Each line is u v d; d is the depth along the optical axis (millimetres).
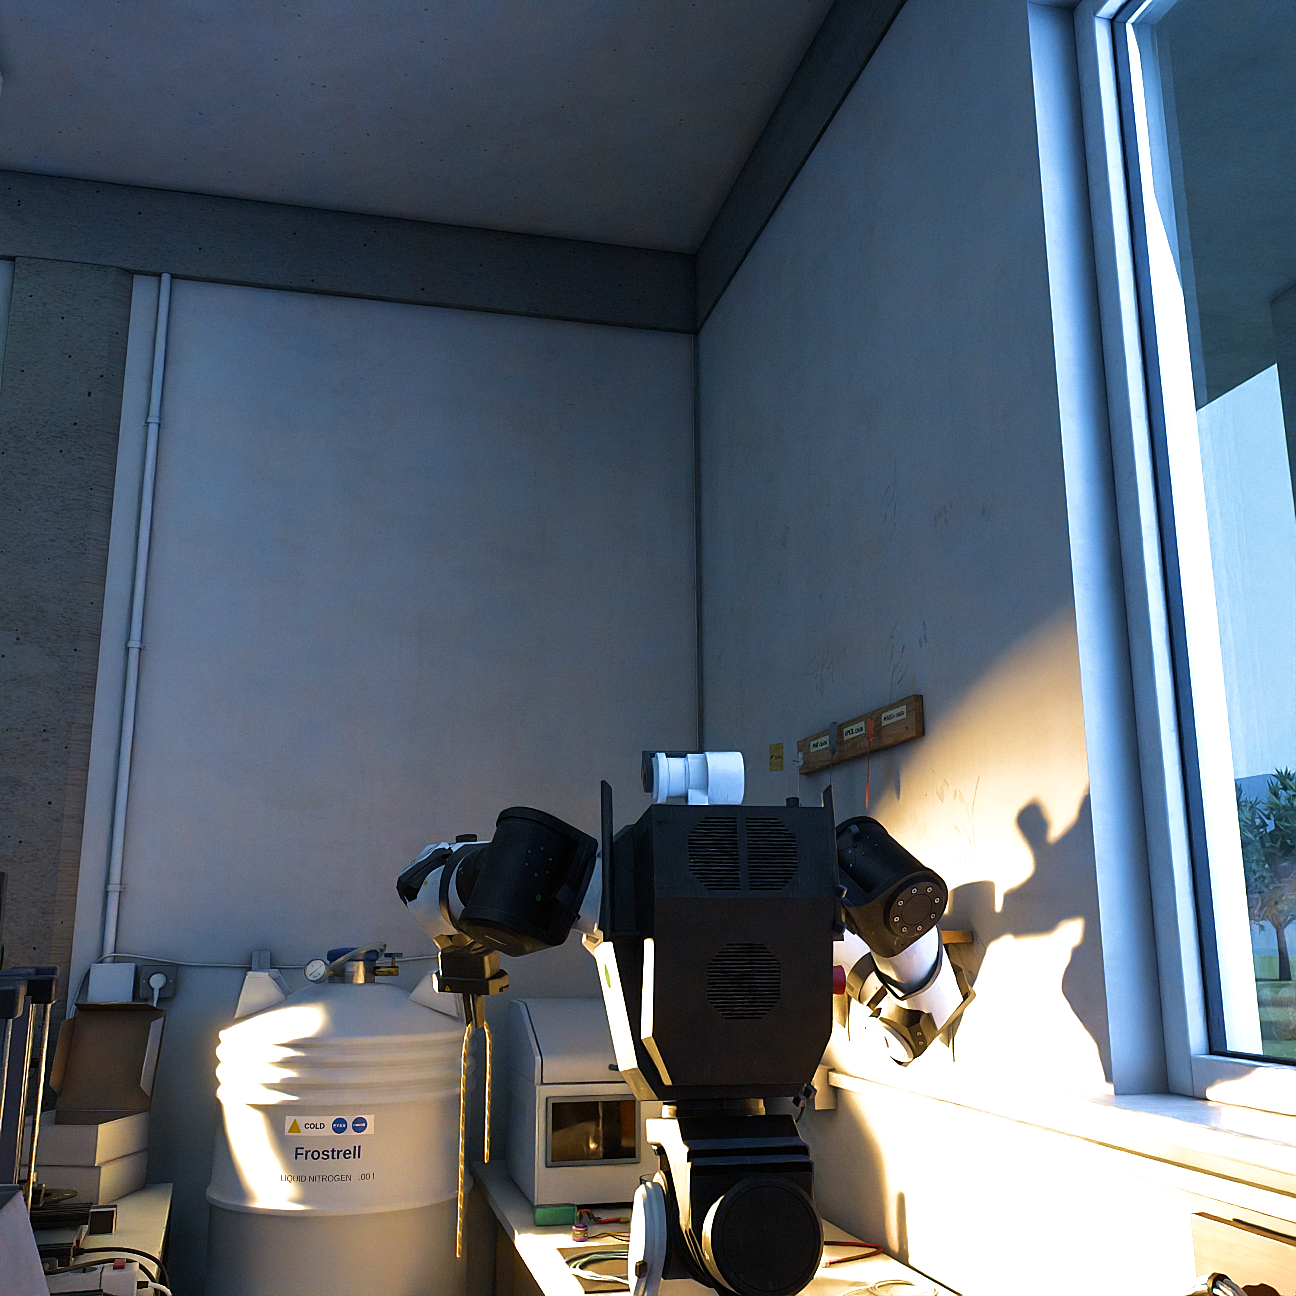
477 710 3326
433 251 3542
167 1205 2569
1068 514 1768
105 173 3332
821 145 2786
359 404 3429
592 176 3351
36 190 3318
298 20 2775
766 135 3129
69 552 3144
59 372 3232
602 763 3374
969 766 2005
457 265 3550
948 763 2073
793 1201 1251
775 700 2900
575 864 1505
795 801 1440
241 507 3296
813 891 1381
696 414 3656
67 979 2964
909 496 2265
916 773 2185
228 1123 2575
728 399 3375
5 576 3097
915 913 1522
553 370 3582
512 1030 2866
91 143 3205
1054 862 1757
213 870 3093
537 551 3457
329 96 3028
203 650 3197
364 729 3248
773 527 2972
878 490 2398
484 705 3333
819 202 2781
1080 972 1685
